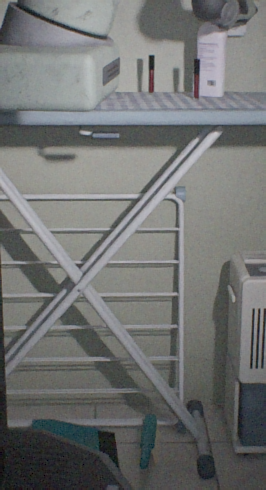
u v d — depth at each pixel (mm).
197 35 2116
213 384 2537
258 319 2166
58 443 1812
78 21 1328
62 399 2538
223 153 2353
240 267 2208
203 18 1784
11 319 2467
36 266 2426
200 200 2387
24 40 1332
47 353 2498
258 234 2417
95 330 2482
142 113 1926
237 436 2299
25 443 1811
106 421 2400
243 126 2334
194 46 2274
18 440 1823
